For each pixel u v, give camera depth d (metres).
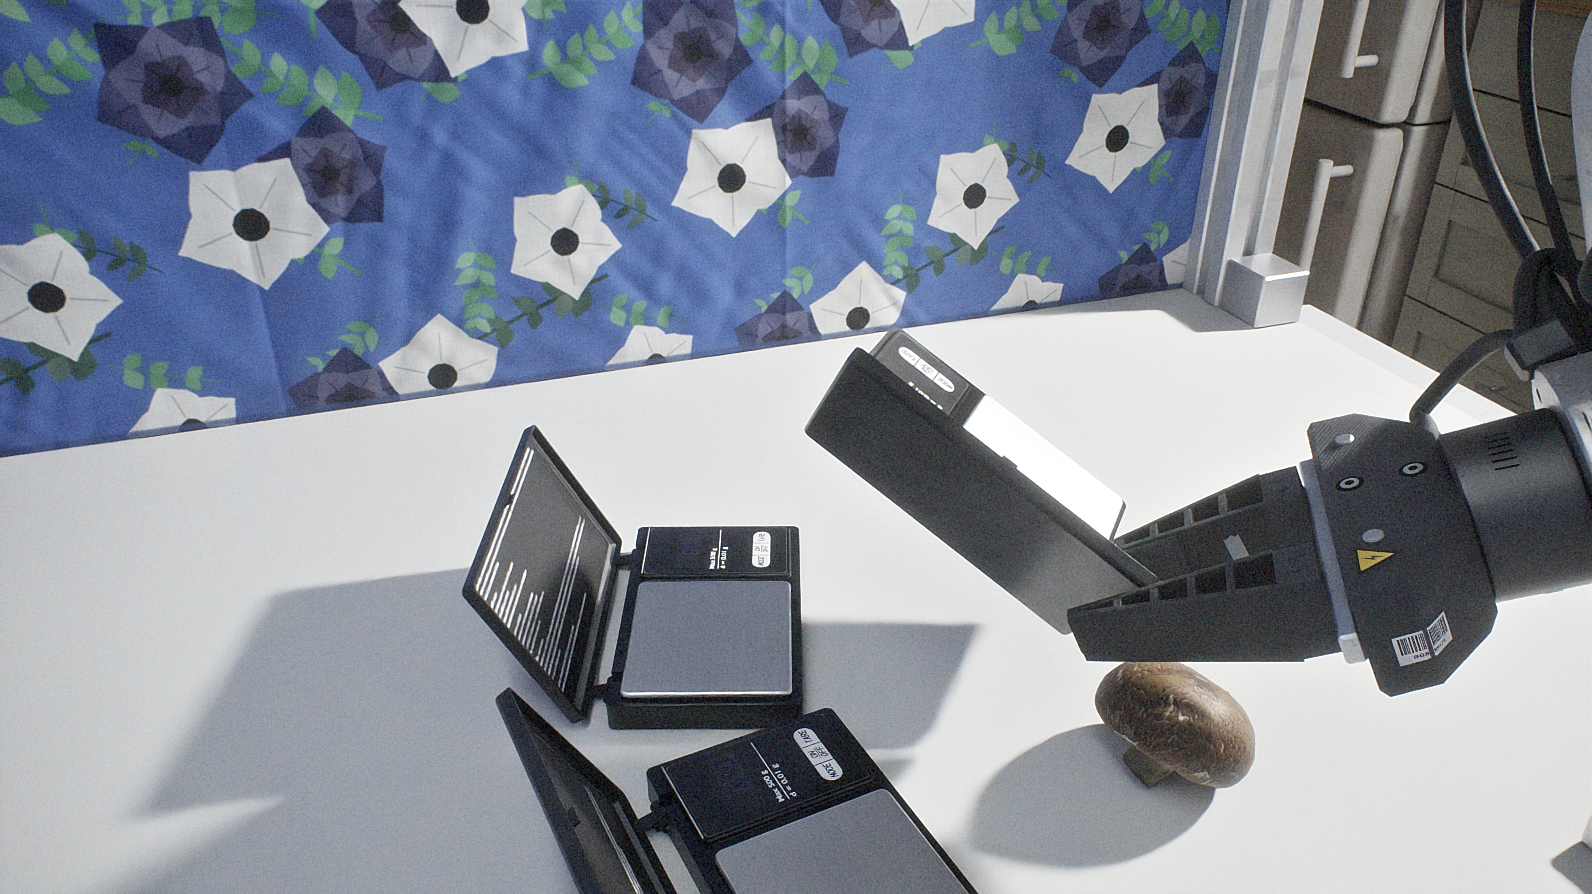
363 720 0.485
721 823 0.419
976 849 0.428
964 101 0.760
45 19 0.582
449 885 0.414
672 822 0.423
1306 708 0.493
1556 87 1.748
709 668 0.488
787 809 0.425
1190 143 0.831
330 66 0.631
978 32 0.742
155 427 0.685
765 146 0.730
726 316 0.772
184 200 0.637
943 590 0.562
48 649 0.523
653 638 0.504
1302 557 0.372
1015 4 0.742
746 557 0.558
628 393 0.735
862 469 0.465
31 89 0.593
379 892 0.412
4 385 0.649
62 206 0.620
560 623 0.503
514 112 0.672
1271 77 0.781
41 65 0.589
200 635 0.531
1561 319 0.369
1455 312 1.973
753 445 0.680
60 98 0.598
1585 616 0.548
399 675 0.508
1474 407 0.730
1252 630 0.376
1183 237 0.866
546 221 0.706
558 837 0.346
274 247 0.662
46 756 0.468
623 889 0.368
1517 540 0.351
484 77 0.658
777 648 0.499
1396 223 2.017
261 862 0.423
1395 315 2.112
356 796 0.449
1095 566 0.410
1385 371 0.765
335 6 0.619
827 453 0.672
